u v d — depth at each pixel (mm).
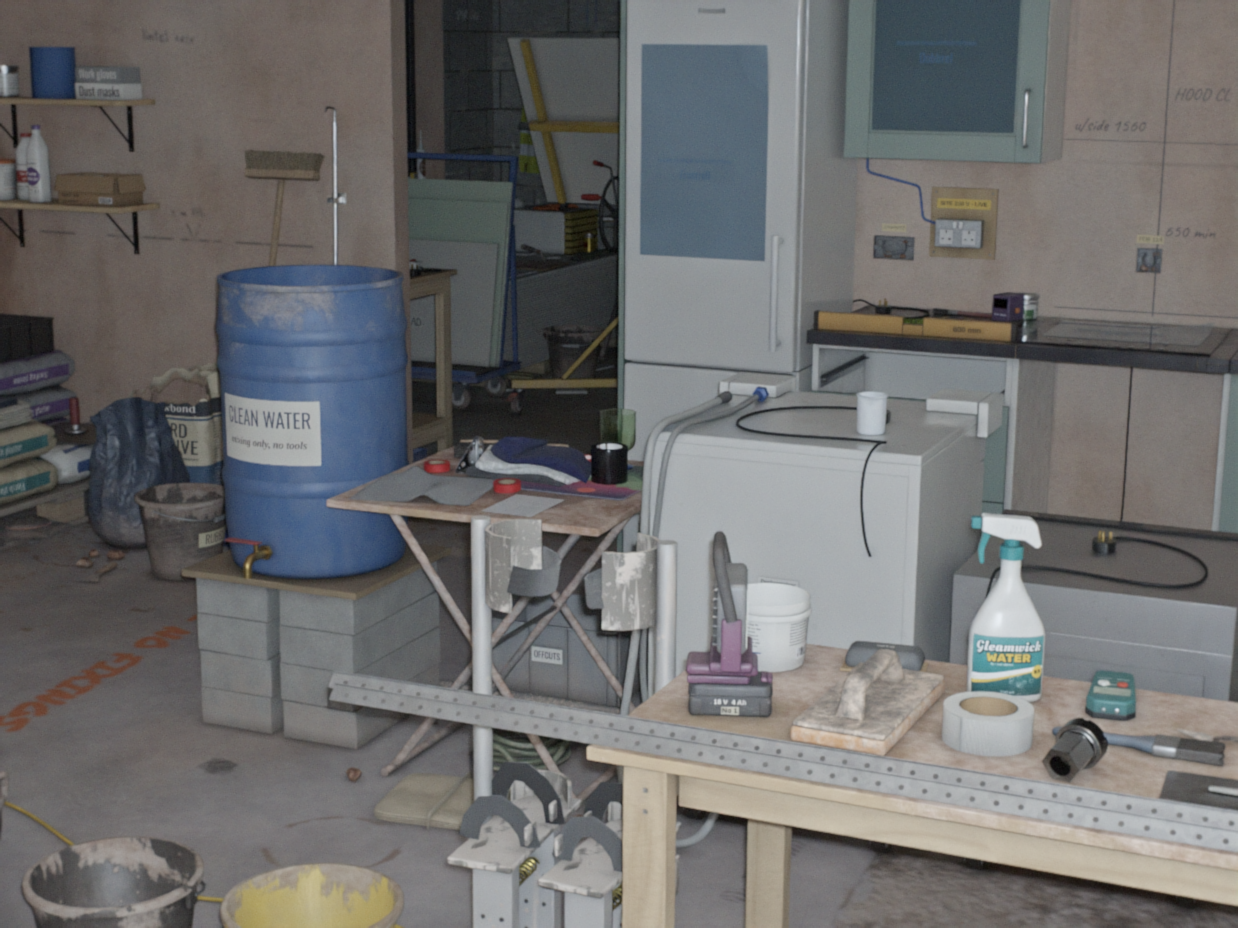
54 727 4865
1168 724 2601
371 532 4726
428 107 10780
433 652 5047
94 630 5667
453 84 10817
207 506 6139
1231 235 5614
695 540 4056
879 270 6076
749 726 2584
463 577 6254
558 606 4761
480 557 2979
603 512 4234
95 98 6983
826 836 4225
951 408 4256
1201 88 5565
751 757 2436
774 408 4271
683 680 2769
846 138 5705
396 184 6759
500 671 5105
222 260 7109
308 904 3432
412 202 9375
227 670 4837
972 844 2358
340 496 4368
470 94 11012
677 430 4005
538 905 3137
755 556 4006
